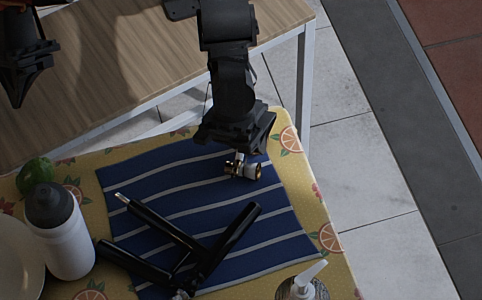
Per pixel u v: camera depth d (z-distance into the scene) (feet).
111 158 4.594
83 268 4.103
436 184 7.511
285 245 4.346
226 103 3.895
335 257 4.323
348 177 7.512
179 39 5.506
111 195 4.460
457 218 7.327
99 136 7.638
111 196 4.456
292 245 4.347
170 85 5.301
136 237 4.330
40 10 8.472
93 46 5.446
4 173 4.926
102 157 4.595
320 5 8.642
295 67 8.177
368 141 7.734
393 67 8.230
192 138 4.684
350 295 4.209
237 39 4.046
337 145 7.696
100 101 5.203
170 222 4.298
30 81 4.160
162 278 4.124
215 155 4.631
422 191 7.465
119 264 4.183
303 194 4.522
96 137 7.631
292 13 5.672
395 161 7.627
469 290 6.948
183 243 4.236
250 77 3.960
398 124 7.856
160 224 4.278
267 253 4.316
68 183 4.493
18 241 4.243
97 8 5.632
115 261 4.183
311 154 7.630
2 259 4.202
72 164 4.561
